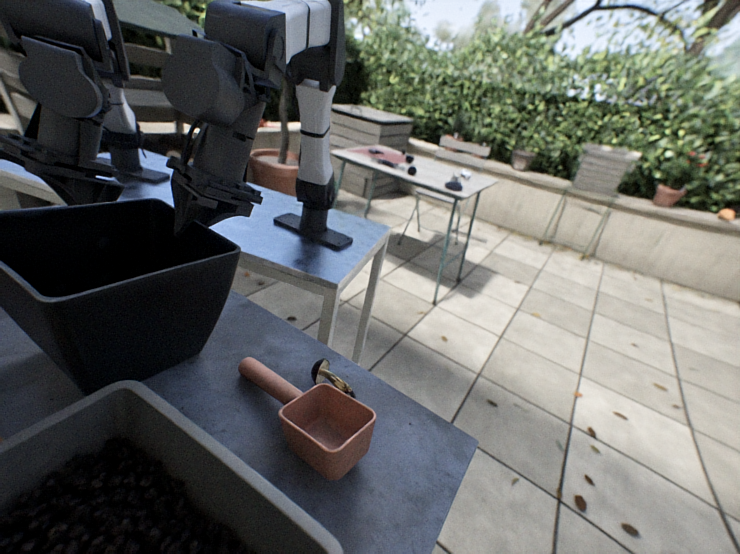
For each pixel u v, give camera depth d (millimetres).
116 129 945
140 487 356
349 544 363
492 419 1655
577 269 3306
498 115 4056
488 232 3754
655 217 3326
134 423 375
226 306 634
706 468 1693
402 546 370
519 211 3864
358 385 532
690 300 3133
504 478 1424
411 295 2432
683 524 1459
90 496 358
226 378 504
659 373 2192
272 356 552
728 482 1664
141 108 2465
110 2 710
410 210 3939
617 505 1441
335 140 3958
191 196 462
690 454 1733
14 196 979
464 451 472
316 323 2003
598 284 3106
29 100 1988
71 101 495
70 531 346
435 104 4544
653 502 1492
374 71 4727
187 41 371
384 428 478
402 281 2573
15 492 331
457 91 4286
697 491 1587
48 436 332
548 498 1395
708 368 2330
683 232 3272
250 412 465
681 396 2057
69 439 346
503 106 4069
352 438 383
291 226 921
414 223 3622
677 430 1835
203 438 335
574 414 1780
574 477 1492
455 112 4426
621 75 3597
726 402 2094
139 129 995
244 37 426
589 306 2746
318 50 647
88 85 496
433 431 489
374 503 398
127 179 1014
